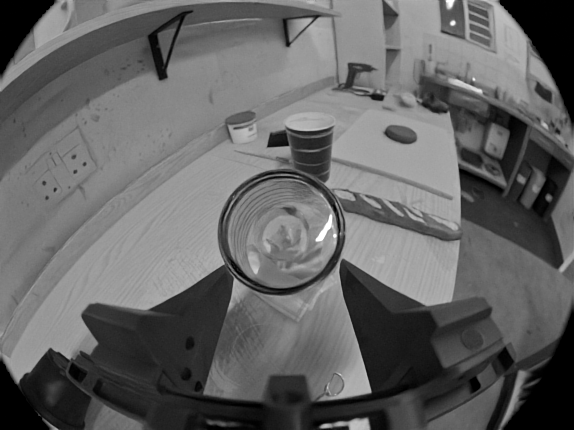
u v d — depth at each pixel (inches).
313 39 31.62
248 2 11.16
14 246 8.30
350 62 35.19
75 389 4.66
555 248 29.31
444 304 2.06
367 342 3.22
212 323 3.60
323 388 7.12
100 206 16.03
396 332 2.41
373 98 30.93
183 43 15.96
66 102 9.75
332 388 7.05
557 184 30.60
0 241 6.70
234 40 20.45
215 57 19.84
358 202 13.26
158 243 14.27
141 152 17.96
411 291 9.52
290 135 14.05
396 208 12.36
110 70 11.78
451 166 15.72
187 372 2.51
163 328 2.24
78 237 13.69
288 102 31.48
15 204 8.00
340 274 4.75
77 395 4.55
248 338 9.21
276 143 21.74
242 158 20.90
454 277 9.34
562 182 26.51
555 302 19.18
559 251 26.08
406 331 2.19
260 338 9.17
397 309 2.64
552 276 25.17
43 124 8.62
